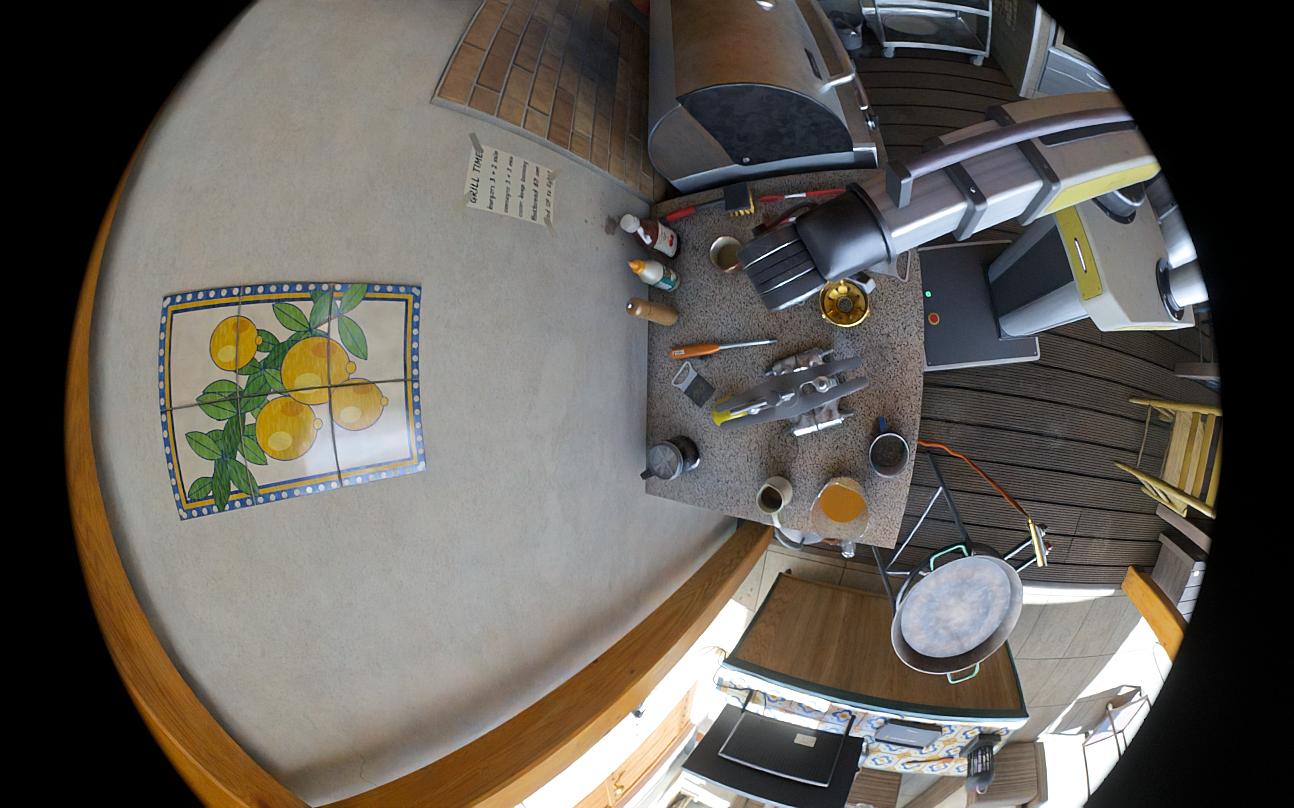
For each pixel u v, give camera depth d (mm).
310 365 297
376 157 291
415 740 392
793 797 481
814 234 229
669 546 1173
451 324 482
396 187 340
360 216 310
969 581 530
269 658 199
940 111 676
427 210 396
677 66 398
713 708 1042
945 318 864
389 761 322
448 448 506
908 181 142
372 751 300
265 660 191
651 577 1097
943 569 582
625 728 1105
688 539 1297
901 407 560
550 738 487
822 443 677
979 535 981
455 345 494
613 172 682
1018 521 837
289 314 256
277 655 214
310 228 250
